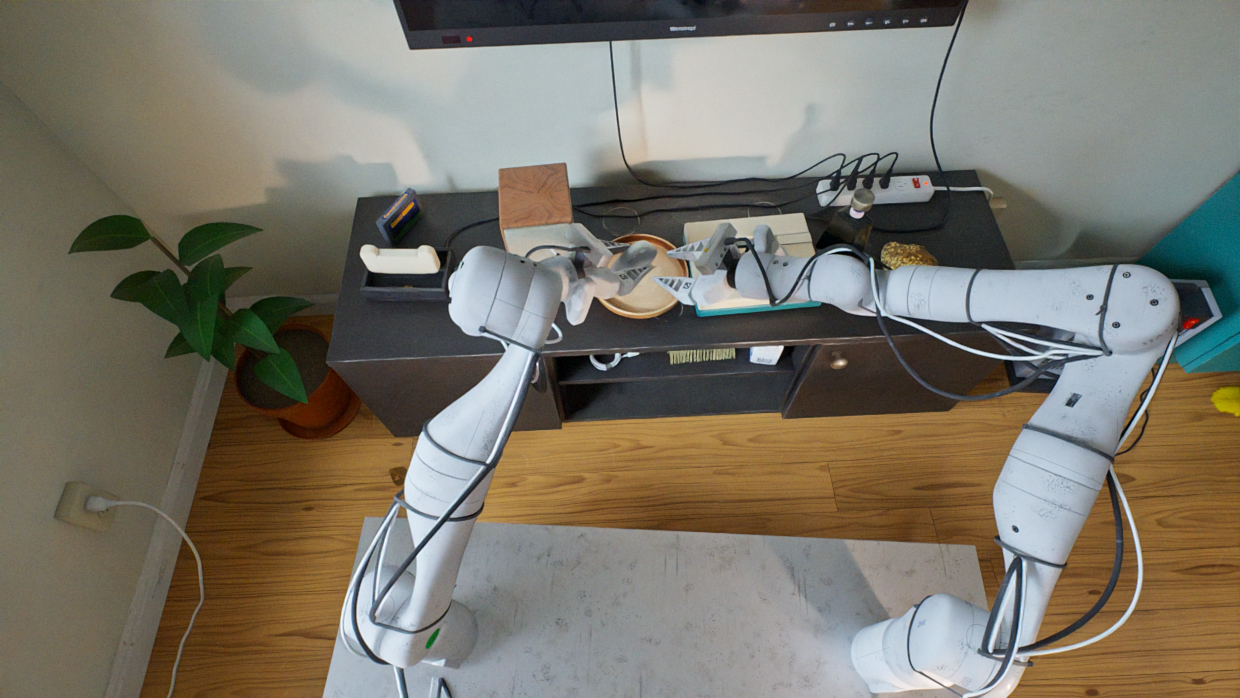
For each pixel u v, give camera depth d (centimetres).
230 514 165.4
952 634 73.1
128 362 149.3
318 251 169.3
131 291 133.0
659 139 140.5
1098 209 167.9
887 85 130.6
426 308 132.5
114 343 145.4
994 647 72.3
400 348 128.1
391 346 128.4
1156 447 169.3
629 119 135.4
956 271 81.8
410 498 71.5
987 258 135.9
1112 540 158.3
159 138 134.5
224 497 167.5
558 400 152.8
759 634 103.6
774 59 124.1
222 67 120.5
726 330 128.7
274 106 128.7
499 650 103.1
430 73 123.5
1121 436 74.0
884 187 140.4
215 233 124.2
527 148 141.2
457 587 107.8
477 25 104.6
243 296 185.8
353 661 102.8
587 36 107.2
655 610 105.5
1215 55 127.6
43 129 129.5
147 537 152.7
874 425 173.7
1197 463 167.1
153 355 157.5
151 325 157.3
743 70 126.0
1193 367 167.9
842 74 127.8
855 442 171.5
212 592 156.4
